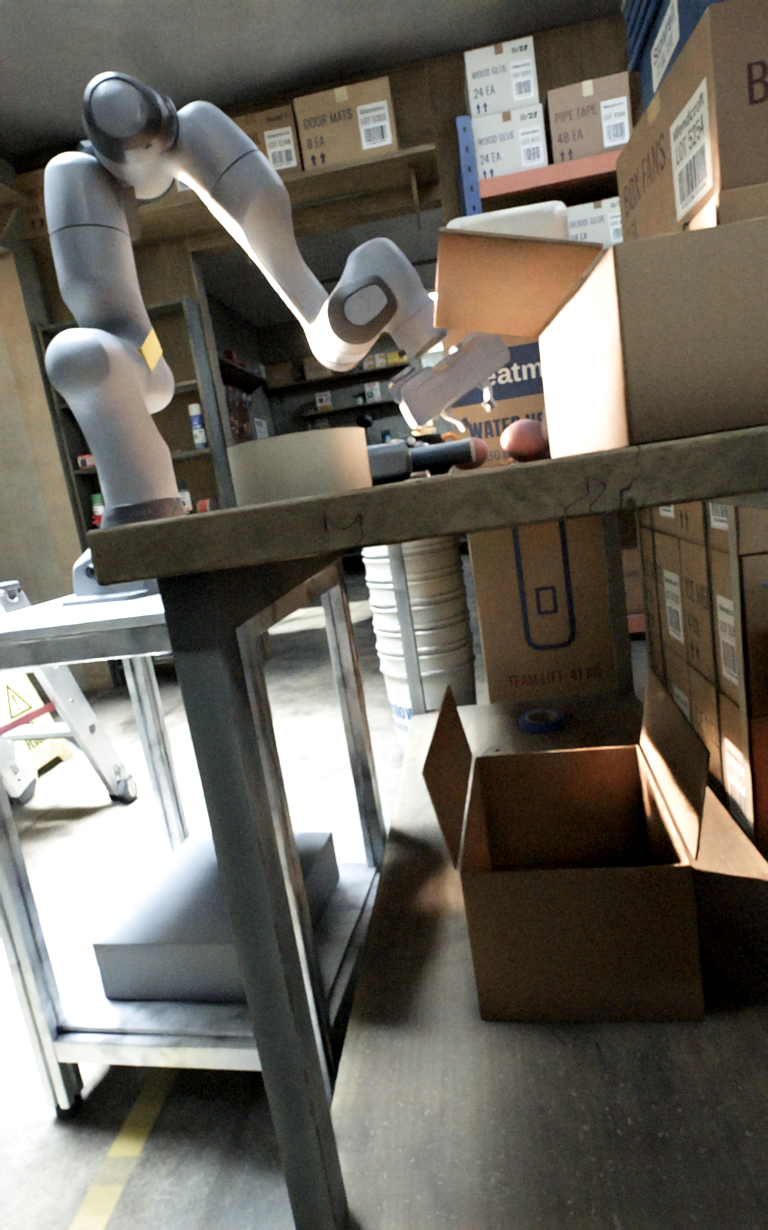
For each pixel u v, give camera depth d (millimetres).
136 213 1029
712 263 445
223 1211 891
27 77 2947
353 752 1314
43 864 1910
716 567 1299
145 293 3608
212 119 973
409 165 3109
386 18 2927
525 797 1136
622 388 467
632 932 791
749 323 451
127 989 1083
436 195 3367
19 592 1925
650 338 456
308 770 2275
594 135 2823
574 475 435
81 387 936
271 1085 587
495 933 822
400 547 1894
